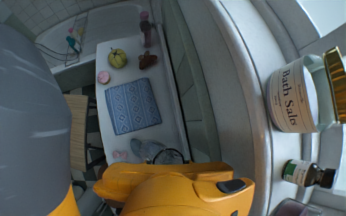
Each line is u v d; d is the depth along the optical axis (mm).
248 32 131
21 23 418
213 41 200
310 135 101
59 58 1101
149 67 572
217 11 137
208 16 188
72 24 879
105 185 123
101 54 555
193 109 353
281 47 137
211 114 256
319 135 103
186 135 502
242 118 165
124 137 504
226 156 224
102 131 494
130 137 507
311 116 55
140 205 60
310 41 87
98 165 1141
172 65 522
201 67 274
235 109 180
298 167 80
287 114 81
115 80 541
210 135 247
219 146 246
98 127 1221
